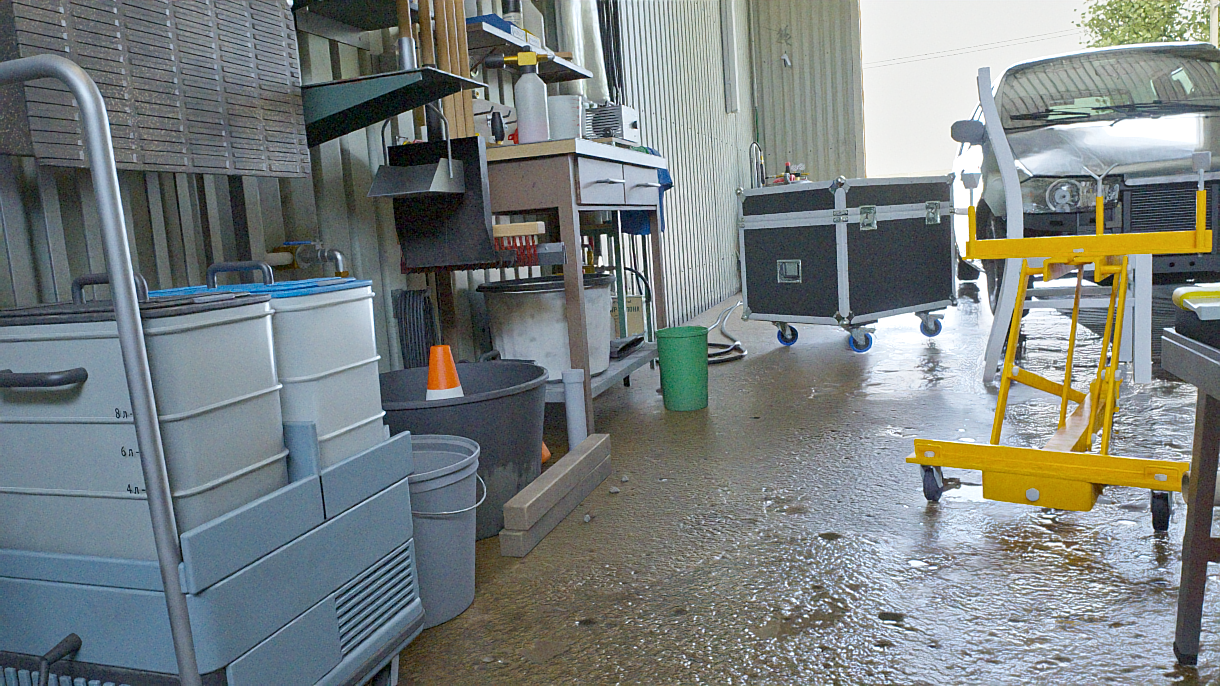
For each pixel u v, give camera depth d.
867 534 1.621
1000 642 1.184
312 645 0.949
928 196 3.804
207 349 0.835
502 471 1.734
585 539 1.703
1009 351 1.834
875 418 2.517
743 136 7.714
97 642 0.841
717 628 1.290
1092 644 1.157
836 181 3.449
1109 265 1.944
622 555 1.606
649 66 4.649
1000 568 1.426
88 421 0.816
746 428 2.512
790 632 1.261
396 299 2.182
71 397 0.822
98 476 0.828
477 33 2.366
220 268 1.085
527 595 1.458
